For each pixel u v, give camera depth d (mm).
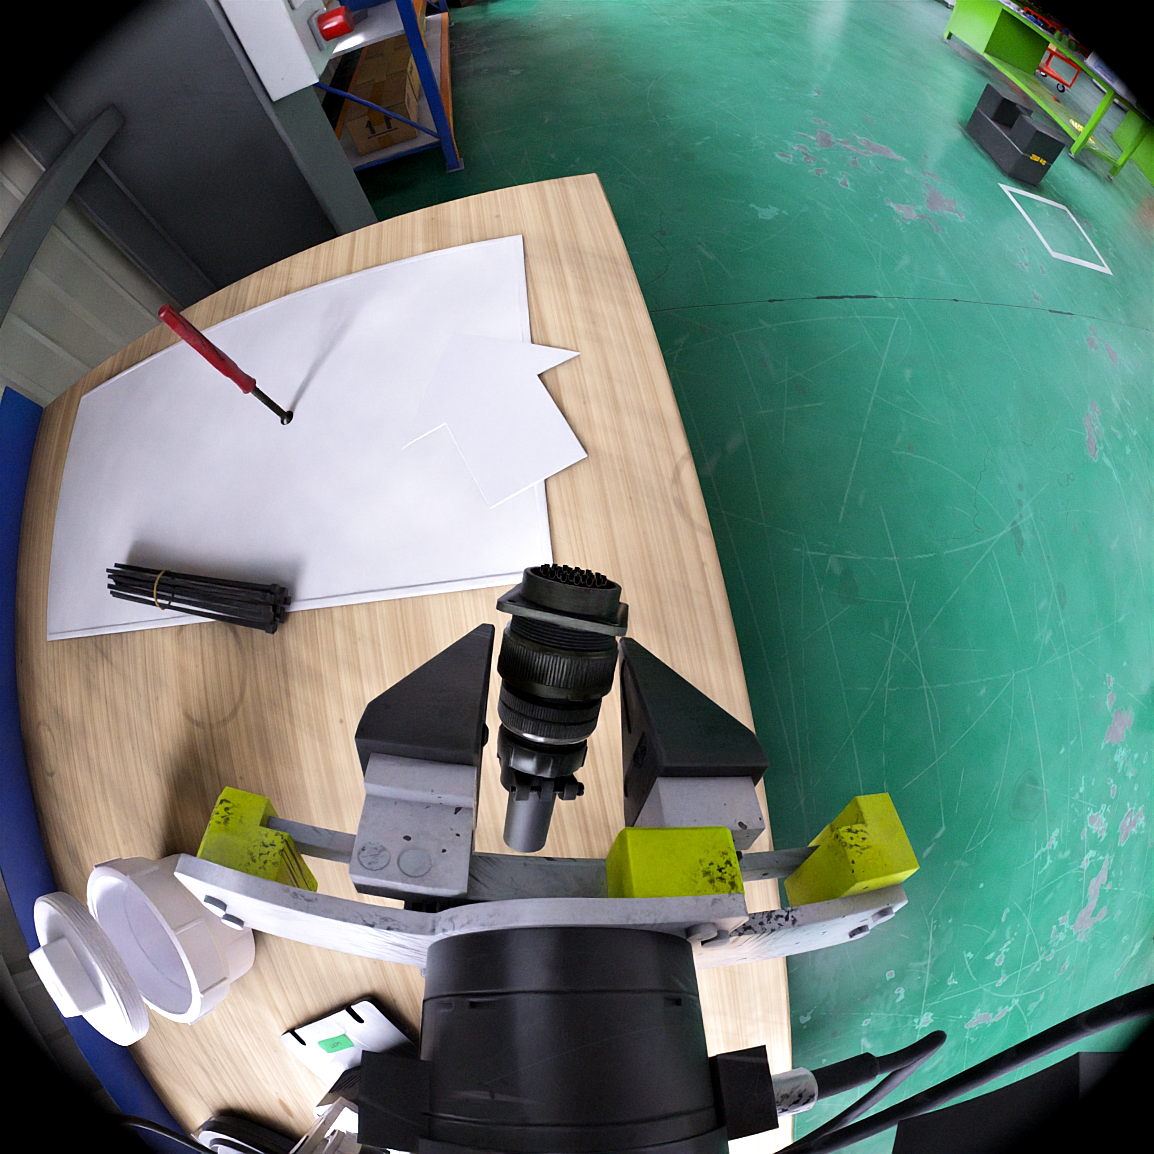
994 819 974
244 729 309
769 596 1123
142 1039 242
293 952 275
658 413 335
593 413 337
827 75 1565
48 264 446
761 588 1127
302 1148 125
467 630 315
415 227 383
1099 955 787
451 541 323
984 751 1015
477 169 1439
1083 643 1037
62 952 123
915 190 1369
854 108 1493
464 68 1645
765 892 274
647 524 321
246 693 314
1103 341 1223
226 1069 243
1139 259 1337
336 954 275
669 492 324
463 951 72
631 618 311
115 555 340
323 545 328
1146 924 762
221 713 312
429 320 357
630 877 82
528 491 327
